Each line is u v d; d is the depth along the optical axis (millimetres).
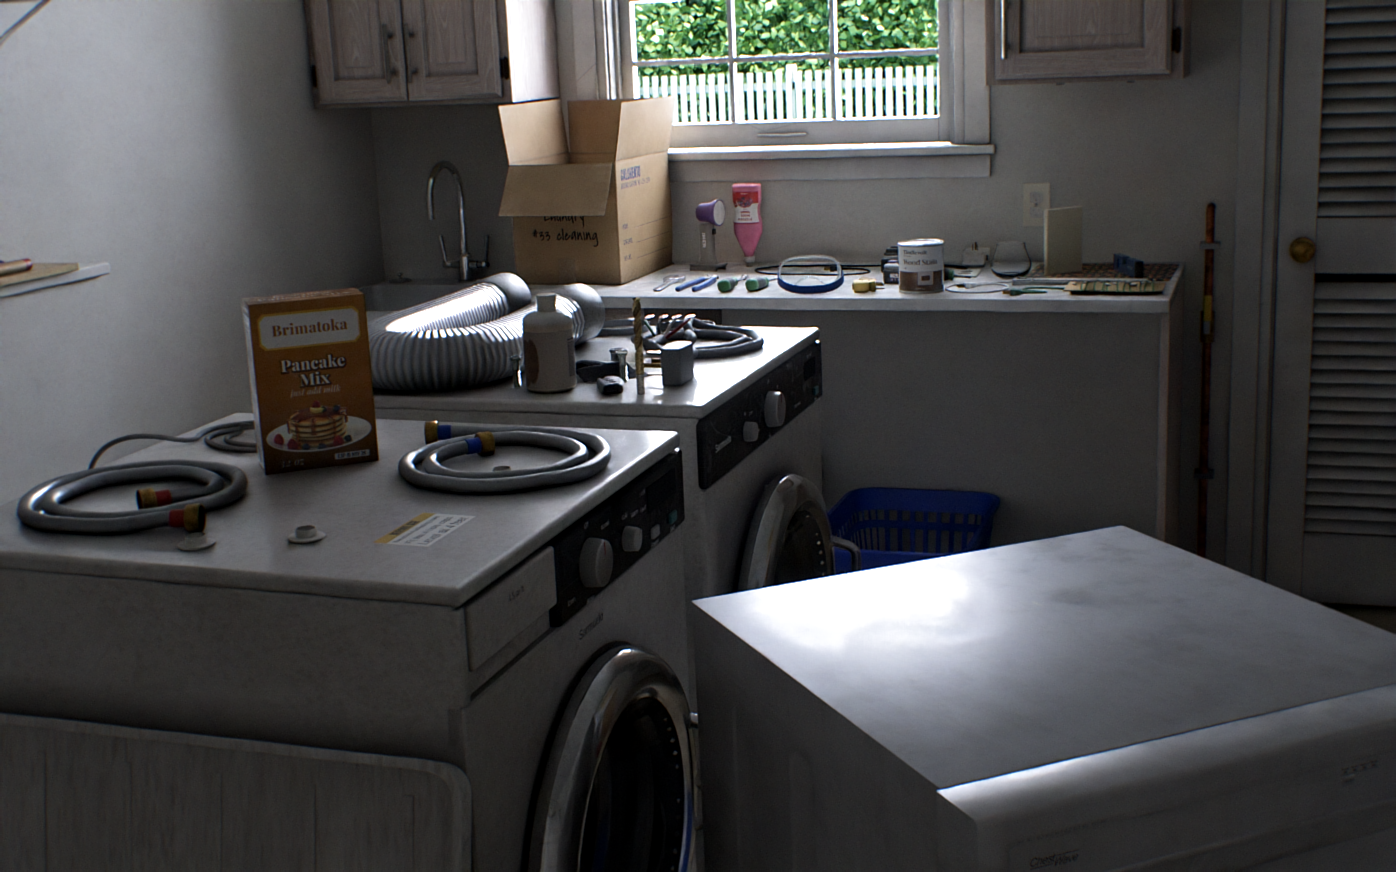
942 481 4659
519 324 2762
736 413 2648
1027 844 1413
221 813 1854
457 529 1914
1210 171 4241
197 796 1866
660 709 2206
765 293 4087
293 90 4565
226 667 1829
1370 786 1556
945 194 4470
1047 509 4581
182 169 4114
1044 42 3976
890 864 1556
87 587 1865
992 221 4447
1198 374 4368
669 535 2322
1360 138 4117
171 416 4108
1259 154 4178
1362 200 4147
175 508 1988
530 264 4411
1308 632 1773
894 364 4624
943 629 1831
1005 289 3966
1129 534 2141
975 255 4345
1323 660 1694
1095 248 4377
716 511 2589
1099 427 4483
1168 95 4231
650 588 2259
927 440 4645
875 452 4701
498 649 1801
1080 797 1424
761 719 1806
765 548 2707
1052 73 3983
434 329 2923
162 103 4031
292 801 1826
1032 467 4567
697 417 2503
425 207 4974
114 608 1860
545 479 2064
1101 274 4125
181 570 1818
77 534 1950
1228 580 1949
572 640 2010
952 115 4416
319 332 2171
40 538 1940
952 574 2015
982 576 2002
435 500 2037
